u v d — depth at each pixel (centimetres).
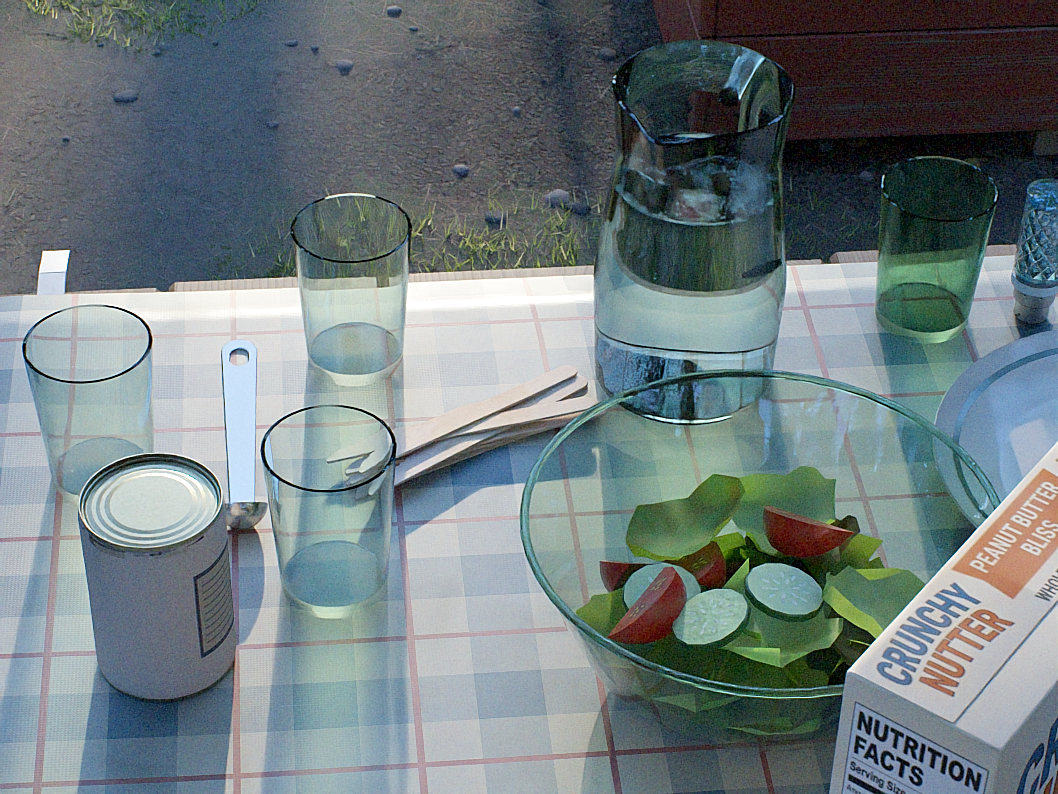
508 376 148.0
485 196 294.2
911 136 306.6
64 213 289.7
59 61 316.4
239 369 147.7
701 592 125.4
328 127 305.5
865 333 152.1
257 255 283.7
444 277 156.0
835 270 157.3
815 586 124.3
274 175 296.7
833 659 126.0
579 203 292.4
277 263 282.6
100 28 323.1
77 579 132.9
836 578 124.8
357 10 328.0
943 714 84.8
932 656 87.1
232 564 134.5
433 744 124.3
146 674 124.6
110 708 125.6
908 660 86.9
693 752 124.2
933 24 286.9
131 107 308.2
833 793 90.3
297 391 146.5
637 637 123.0
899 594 126.4
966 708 85.1
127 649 123.7
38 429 142.7
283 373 147.8
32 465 140.2
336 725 125.2
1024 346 147.9
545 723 125.6
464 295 154.4
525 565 134.9
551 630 131.0
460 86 313.6
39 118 305.7
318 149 301.5
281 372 147.9
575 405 144.0
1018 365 147.0
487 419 143.2
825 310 153.9
